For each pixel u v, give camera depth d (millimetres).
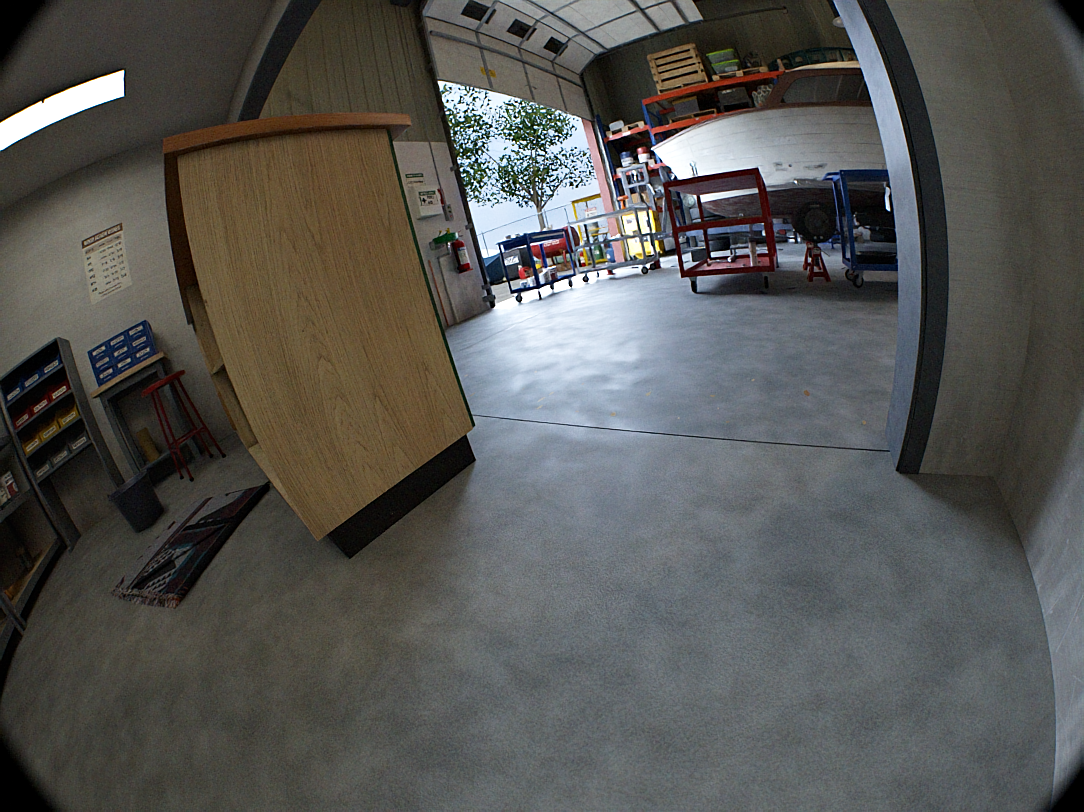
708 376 1154
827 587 386
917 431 456
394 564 669
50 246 698
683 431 890
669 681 353
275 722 318
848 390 827
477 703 374
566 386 1377
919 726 146
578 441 978
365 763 281
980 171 213
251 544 804
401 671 431
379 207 710
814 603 374
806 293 1928
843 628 319
